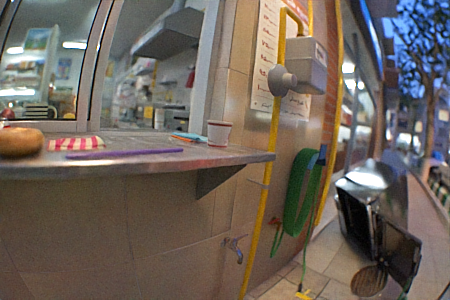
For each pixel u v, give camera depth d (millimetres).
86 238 380
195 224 629
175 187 553
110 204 424
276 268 1212
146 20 3076
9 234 211
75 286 344
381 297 771
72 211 353
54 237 314
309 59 661
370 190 1208
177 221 577
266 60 705
